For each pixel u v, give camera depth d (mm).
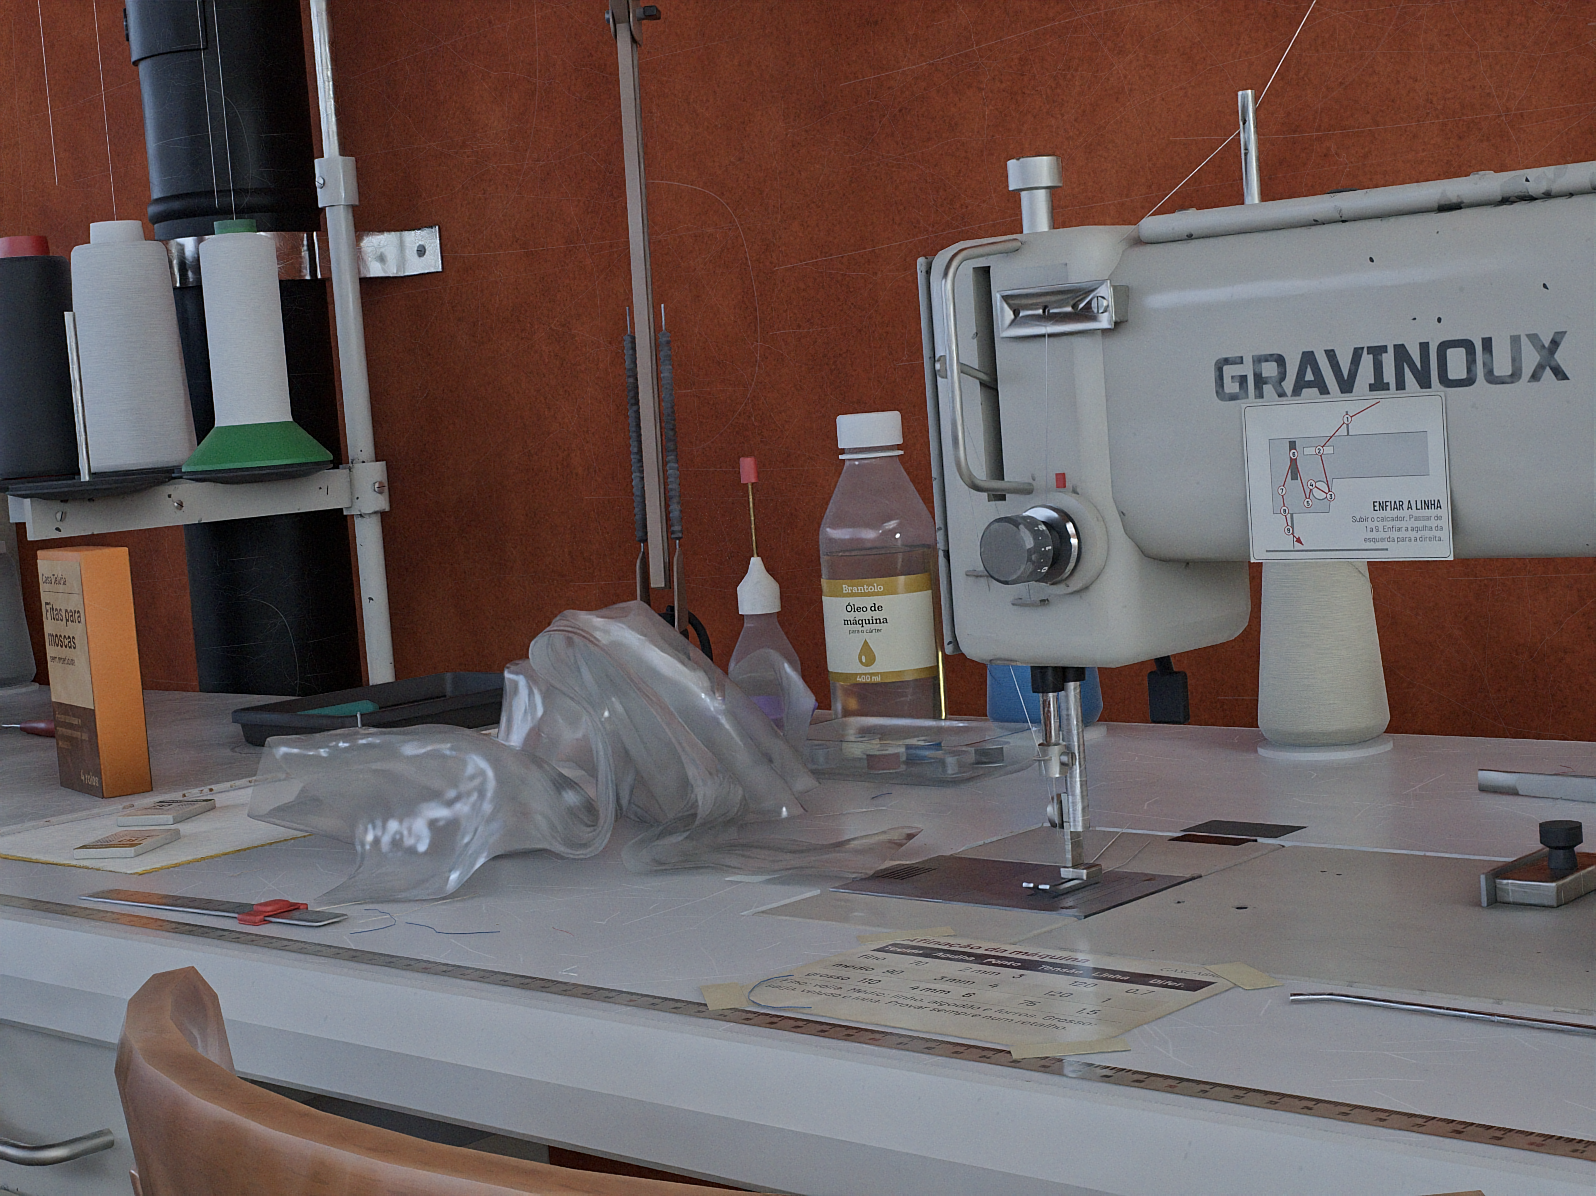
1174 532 803
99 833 1169
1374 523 750
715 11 1611
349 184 1570
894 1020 718
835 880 954
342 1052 818
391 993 816
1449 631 1308
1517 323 712
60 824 1206
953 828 1020
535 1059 757
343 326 1579
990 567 803
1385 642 1335
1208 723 1417
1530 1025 658
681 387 1671
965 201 1492
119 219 2098
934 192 1507
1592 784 969
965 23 1477
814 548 1606
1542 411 710
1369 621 1131
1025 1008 720
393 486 1891
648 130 1664
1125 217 1416
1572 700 1266
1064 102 1435
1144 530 810
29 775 1408
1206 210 794
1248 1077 635
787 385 1606
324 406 1809
